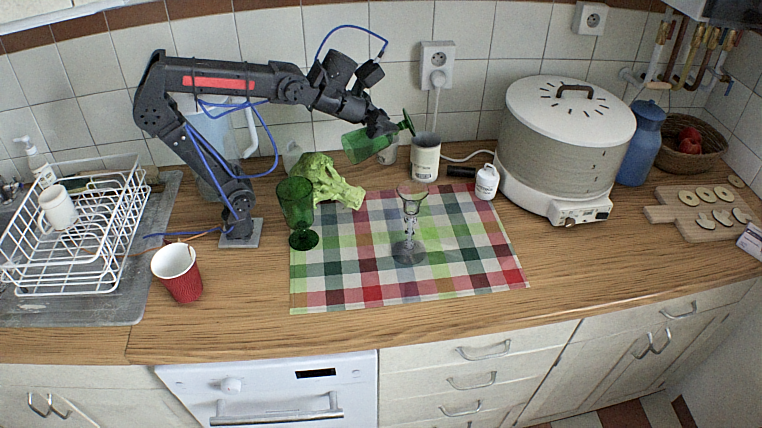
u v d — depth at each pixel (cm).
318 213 101.1
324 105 80.8
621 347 103.8
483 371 98.3
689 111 125.0
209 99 88.7
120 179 111.4
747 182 109.1
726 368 119.1
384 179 110.3
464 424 123.8
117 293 83.6
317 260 90.5
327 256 91.4
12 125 98.8
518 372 102.0
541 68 110.1
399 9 95.8
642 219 98.8
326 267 89.2
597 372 112.8
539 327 87.5
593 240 94.0
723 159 118.4
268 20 93.7
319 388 88.9
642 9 100.0
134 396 89.6
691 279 84.4
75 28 86.1
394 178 110.6
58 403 91.2
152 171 107.7
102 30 88.0
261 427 101.7
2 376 80.8
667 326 100.5
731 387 116.1
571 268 88.2
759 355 105.6
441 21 98.9
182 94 90.8
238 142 114.6
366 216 100.3
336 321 79.8
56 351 72.2
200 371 78.6
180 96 90.2
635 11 100.3
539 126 87.0
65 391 86.7
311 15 94.3
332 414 86.3
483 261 90.0
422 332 77.9
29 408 93.5
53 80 93.3
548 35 103.7
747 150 107.9
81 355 72.1
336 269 88.8
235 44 96.4
